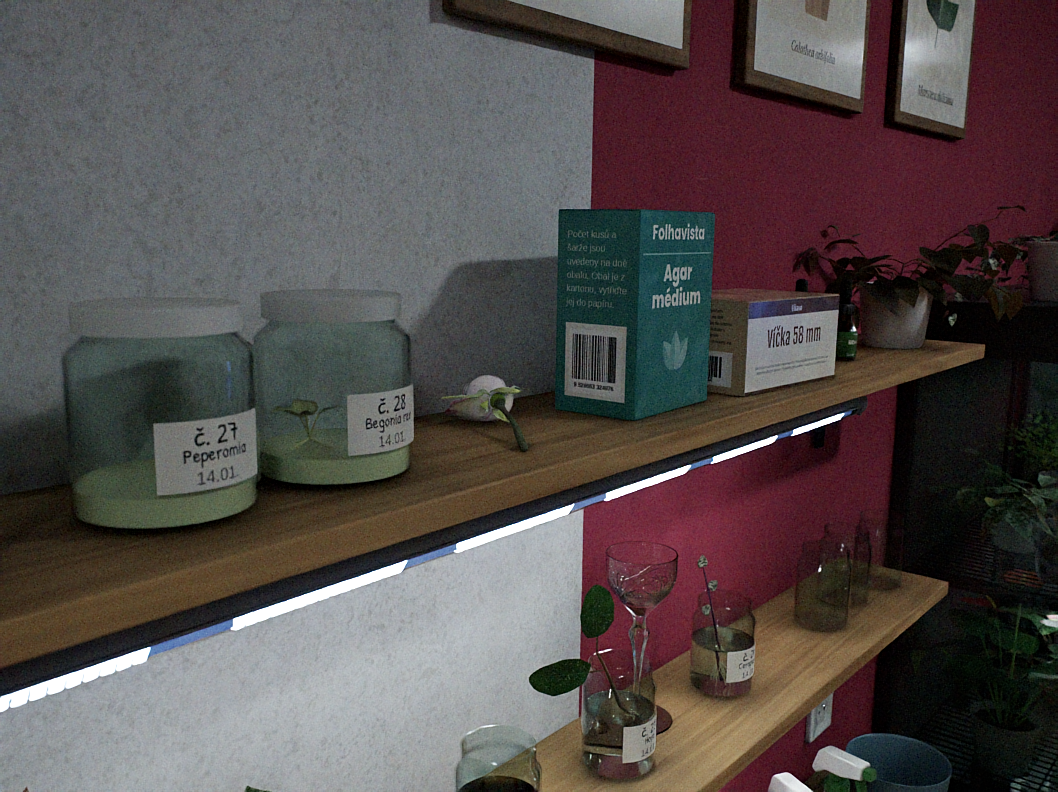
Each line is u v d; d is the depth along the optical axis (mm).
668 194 1065
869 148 1475
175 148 620
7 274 552
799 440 1409
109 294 599
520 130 868
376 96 739
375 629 807
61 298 577
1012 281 2189
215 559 456
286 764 751
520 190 878
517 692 966
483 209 844
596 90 945
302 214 701
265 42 661
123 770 646
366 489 581
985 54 1846
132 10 588
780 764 1502
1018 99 2050
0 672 442
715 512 1239
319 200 711
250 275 674
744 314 909
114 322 472
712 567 1251
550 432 750
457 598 880
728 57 1127
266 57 663
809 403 948
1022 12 1996
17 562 448
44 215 564
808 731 1559
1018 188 2133
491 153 843
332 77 706
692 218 838
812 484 1465
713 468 1220
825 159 1361
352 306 563
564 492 755
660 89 1029
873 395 1614
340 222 728
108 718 633
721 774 944
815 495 1479
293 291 610
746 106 1173
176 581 440
